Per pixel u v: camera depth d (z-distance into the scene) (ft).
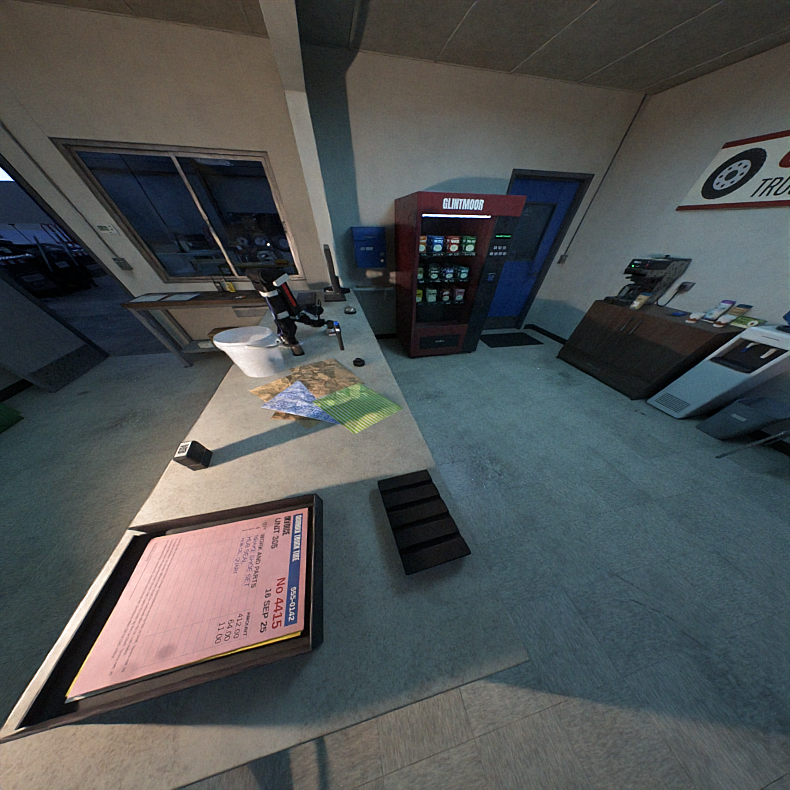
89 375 8.440
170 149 5.796
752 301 5.847
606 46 4.994
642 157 7.212
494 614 1.194
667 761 2.442
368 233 7.494
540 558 3.933
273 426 2.288
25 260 15.320
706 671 2.946
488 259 7.159
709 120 5.894
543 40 4.862
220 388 2.805
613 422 6.740
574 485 5.064
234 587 1.245
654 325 6.606
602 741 2.533
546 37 4.785
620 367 7.672
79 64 4.707
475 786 2.320
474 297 8.183
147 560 1.339
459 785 2.323
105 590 1.233
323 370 3.173
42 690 0.958
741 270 5.907
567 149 7.305
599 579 3.707
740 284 5.966
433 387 8.094
